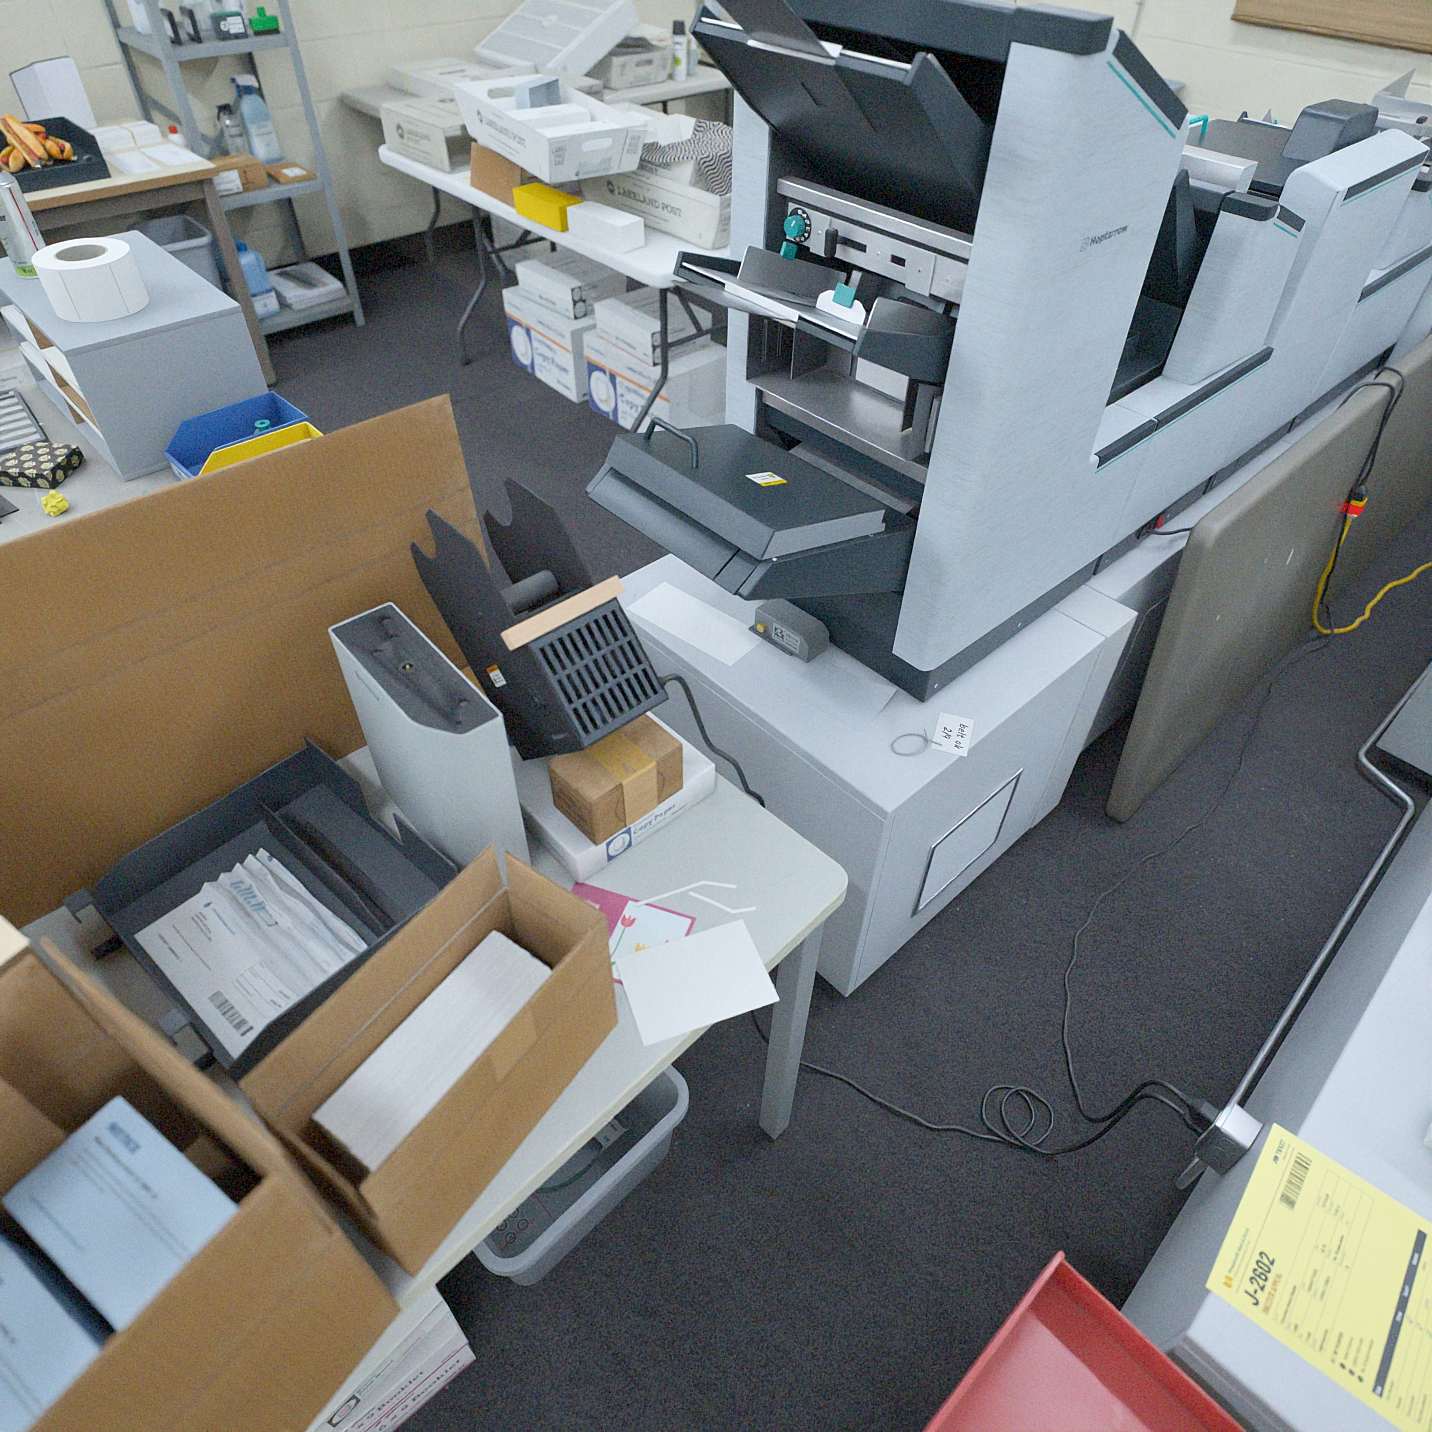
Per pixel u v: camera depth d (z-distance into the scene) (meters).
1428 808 2.082
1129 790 2.078
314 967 1.036
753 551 1.173
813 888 1.135
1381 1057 1.149
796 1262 1.517
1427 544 3.008
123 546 0.966
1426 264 2.232
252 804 1.159
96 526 0.941
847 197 1.231
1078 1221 1.570
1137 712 1.961
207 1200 0.692
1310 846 2.138
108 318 1.643
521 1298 1.472
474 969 0.930
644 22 4.627
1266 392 1.901
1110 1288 1.501
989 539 1.363
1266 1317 0.951
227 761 1.151
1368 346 2.264
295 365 3.700
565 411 3.489
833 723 1.530
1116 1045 1.790
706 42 1.078
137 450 1.715
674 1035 0.998
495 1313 1.457
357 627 1.049
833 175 1.298
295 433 1.715
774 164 1.267
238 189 3.441
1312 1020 1.580
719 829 1.195
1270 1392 0.907
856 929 1.635
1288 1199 1.031
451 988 0.915
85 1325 0.663
